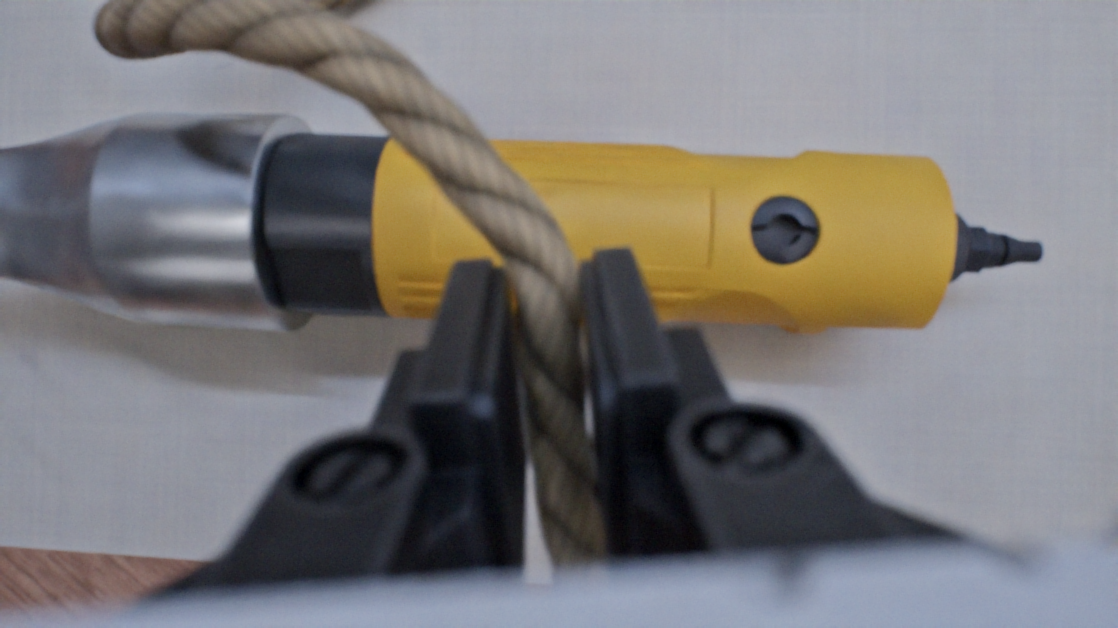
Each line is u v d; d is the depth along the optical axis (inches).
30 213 5.85
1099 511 6.77
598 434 2.89
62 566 7.70
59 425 7.70
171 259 5.44
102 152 5.46
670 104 7.19
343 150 5.69
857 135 7.02
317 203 5.48
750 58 7.12
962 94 6.94
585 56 7.27
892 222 5.37
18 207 5.89
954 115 6.95
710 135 7.15
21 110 7.80
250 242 5.37
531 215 3.49
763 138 7.10
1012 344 6.86
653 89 7.20
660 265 5.49
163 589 2.12
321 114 7.50
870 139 7.01
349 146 5.73
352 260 5.63
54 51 7.77
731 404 2.40
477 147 3.48
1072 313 6.82
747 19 7.13
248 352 7.52
